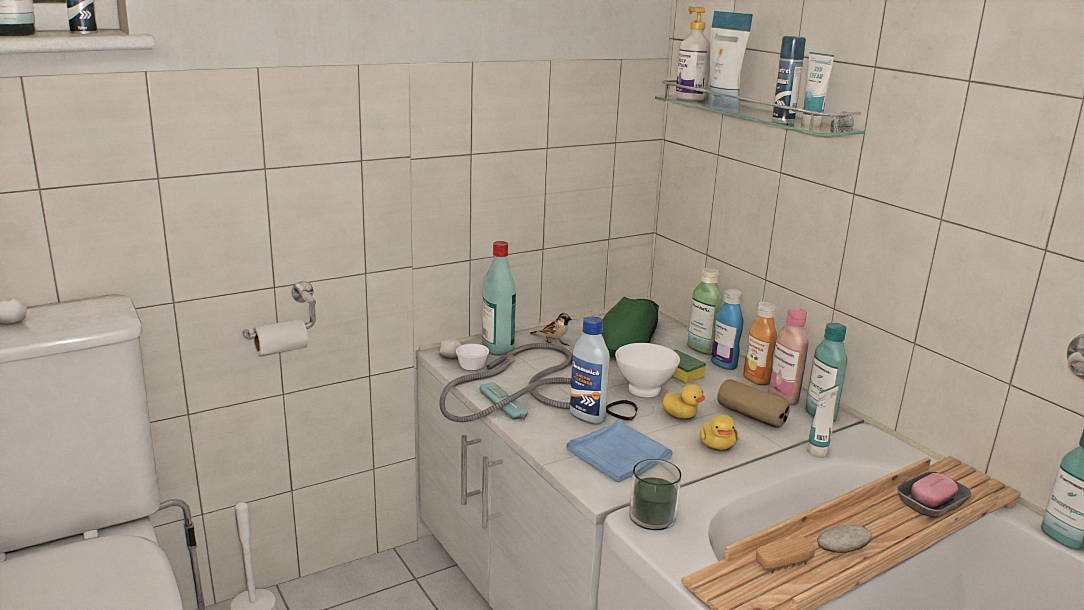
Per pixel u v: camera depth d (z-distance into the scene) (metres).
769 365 1.895
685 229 2.179
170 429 1.759
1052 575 1.398
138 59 1.504
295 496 1.974
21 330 1.416
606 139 2.105
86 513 1.530
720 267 2.090
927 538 1.340
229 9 1.557
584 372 1.687
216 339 1.748
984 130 1.456
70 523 1.521
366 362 1.956
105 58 1.475
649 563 1.318
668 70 2.133
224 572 1.940
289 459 1.935
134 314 1.508
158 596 1.339
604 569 1.458
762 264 1.967
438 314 2.016
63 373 1.423
